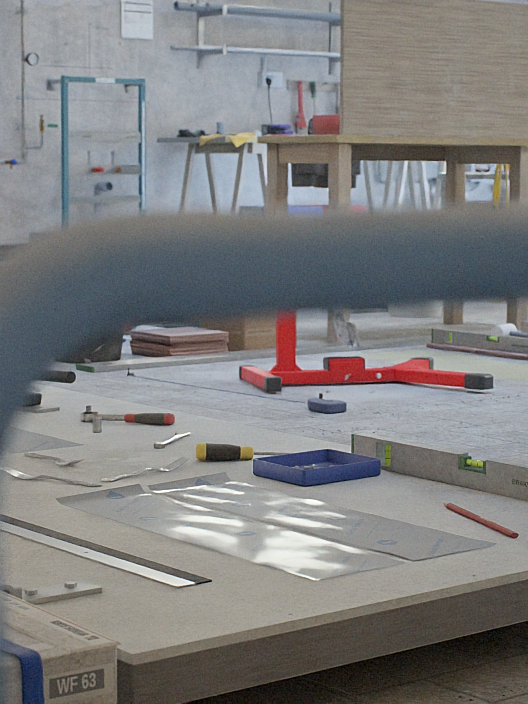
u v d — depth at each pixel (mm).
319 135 6110
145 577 2131
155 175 9680
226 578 2131
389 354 5902
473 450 3927
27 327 326
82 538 2357
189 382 5122
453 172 6954
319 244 372
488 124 6502
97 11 9341
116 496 2650
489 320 7210
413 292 393
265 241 363
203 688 1863
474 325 6982
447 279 397
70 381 3494
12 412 326
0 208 9079
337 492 2691
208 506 2580
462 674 2199
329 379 5058
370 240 381
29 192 9181
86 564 2204
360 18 6056
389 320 7186
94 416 3416
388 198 10639
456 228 400
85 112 9353
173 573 2144
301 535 2375
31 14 9087
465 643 2342
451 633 2098
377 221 386
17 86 9075
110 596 2041
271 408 4586
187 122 9784
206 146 9548
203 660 1860
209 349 5775
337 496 2658
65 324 331
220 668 1876
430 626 2074
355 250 378
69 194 9338
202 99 9834
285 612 1970
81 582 2081
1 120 9034
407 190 10898
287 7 10161
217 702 2080
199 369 5446
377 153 6748
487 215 409
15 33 9038
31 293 328
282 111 10208
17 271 330
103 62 9395
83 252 337
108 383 5089
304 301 374
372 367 5522
